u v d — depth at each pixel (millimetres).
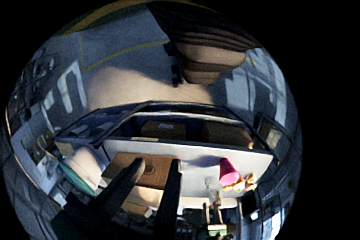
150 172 335
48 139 2978
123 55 794
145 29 483
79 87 1206
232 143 448
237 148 281
